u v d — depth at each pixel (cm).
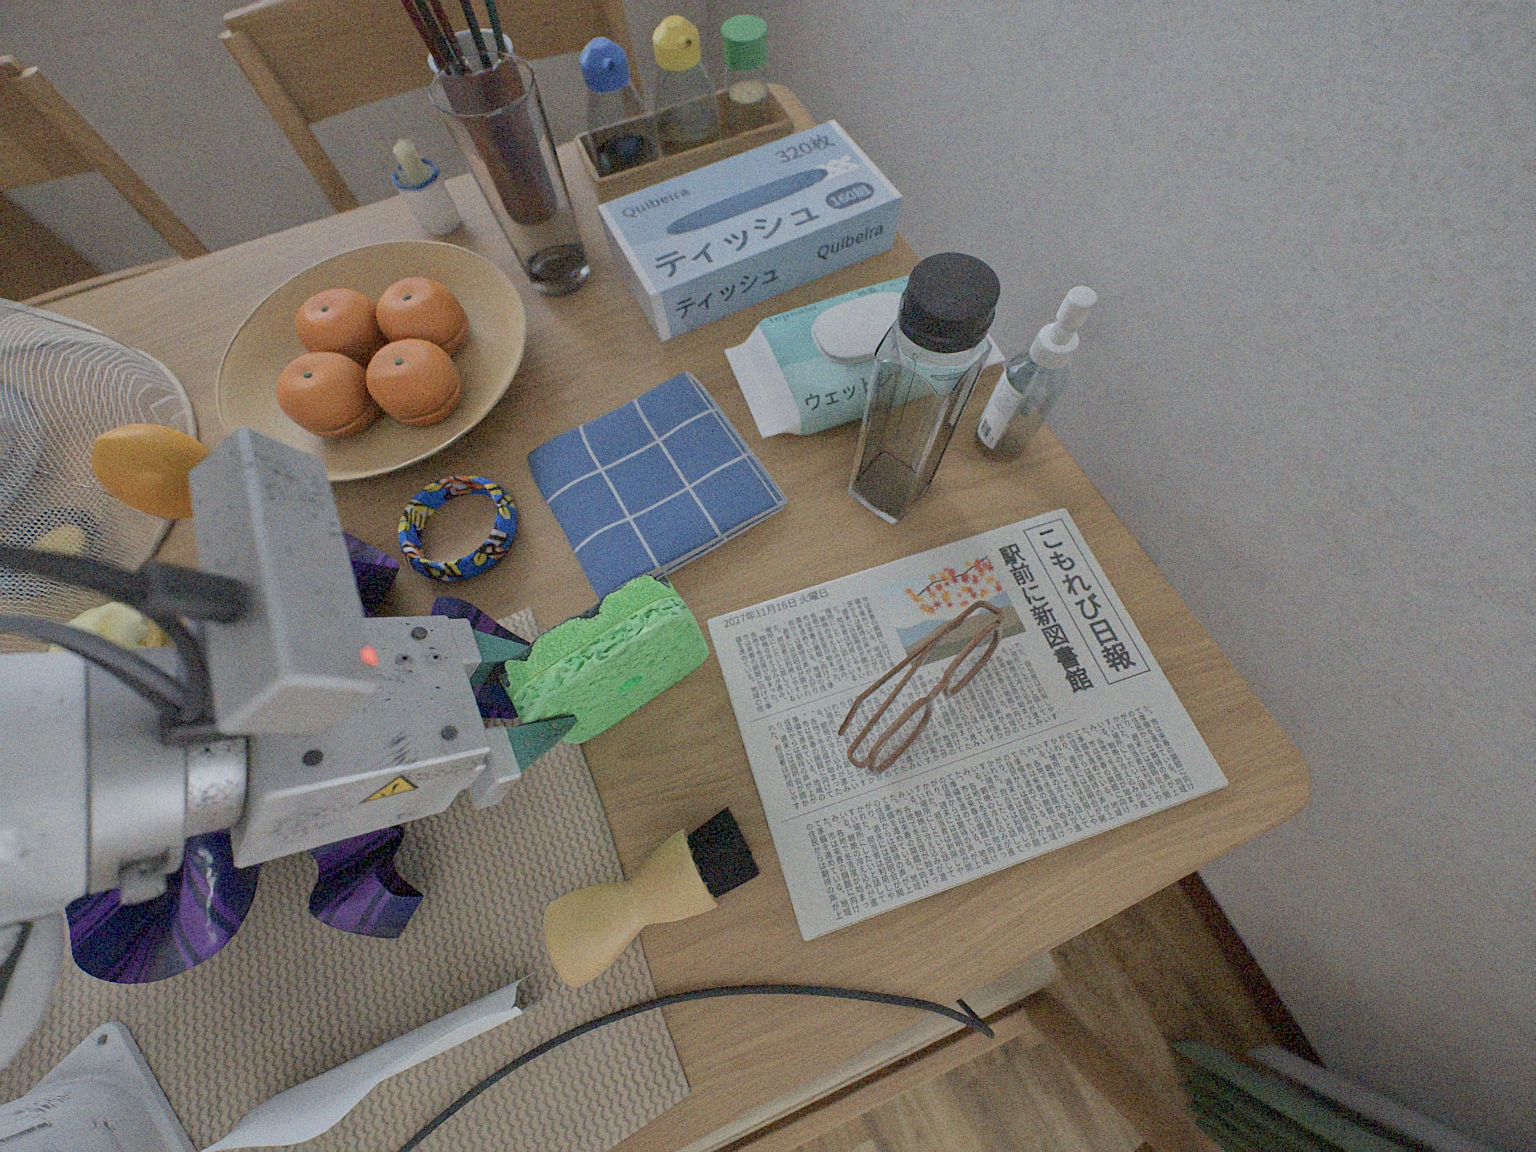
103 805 16.7
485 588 41.5
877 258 52.1
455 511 43.9
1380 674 53.5
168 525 43.8
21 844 15.7
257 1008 32.3
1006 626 38.6
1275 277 48.8
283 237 55.7
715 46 135.9
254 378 46.7
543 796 35.8
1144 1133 39.4
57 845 16.2
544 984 32.2
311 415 42.6
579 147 54.5
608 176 52.8
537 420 46.8
